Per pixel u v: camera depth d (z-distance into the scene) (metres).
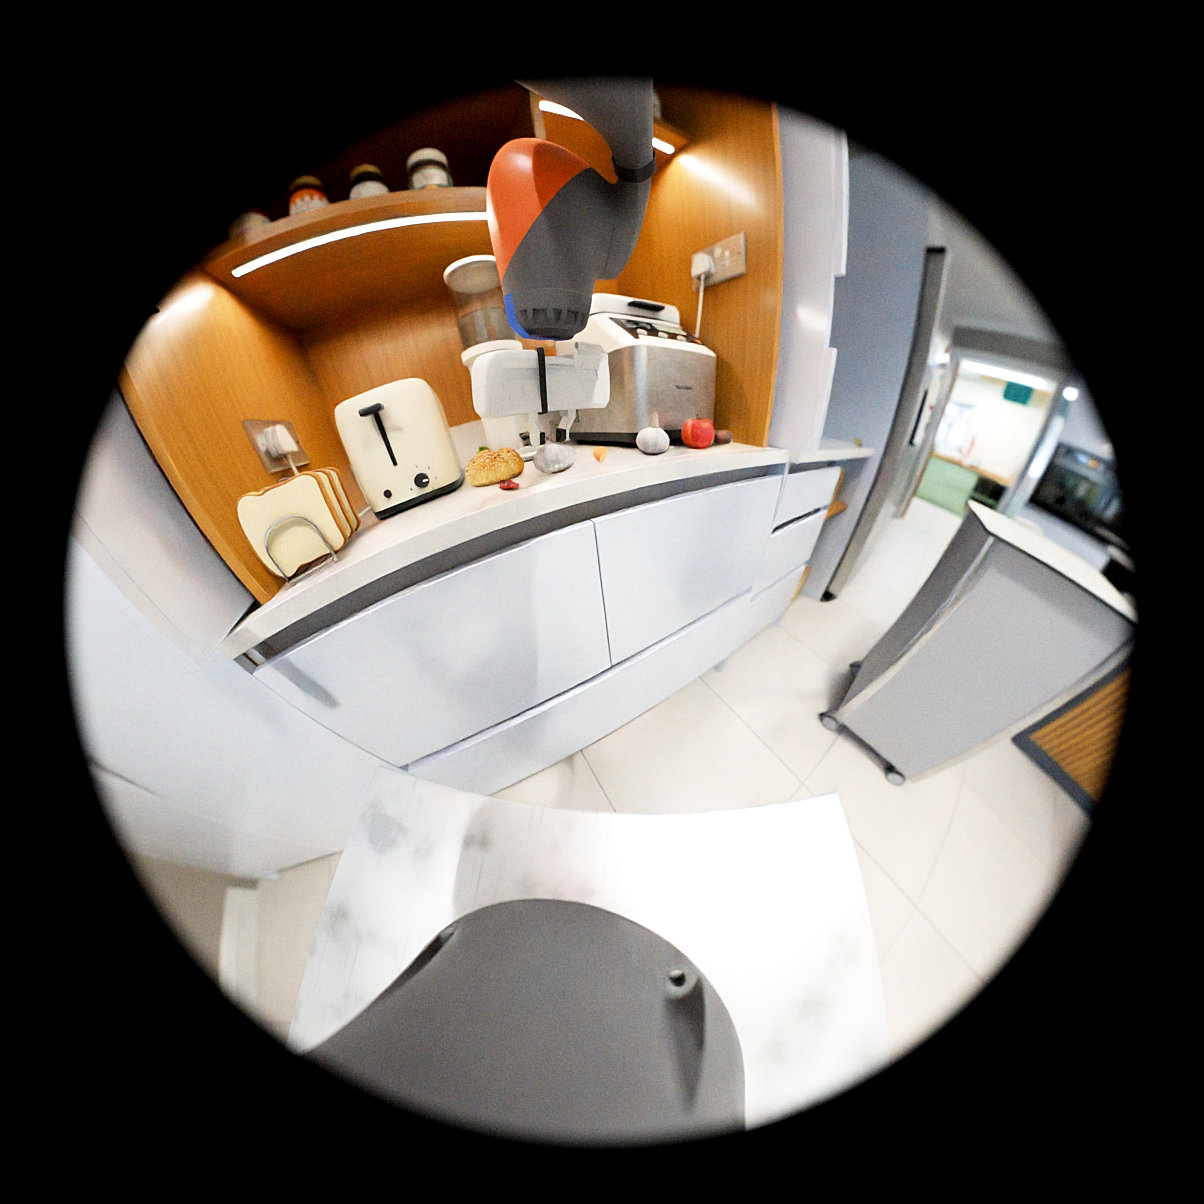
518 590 0.350
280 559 0.188
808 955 0.073
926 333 0.341
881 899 0.332
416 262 0.228
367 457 0.269
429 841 0.156
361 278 0.204
